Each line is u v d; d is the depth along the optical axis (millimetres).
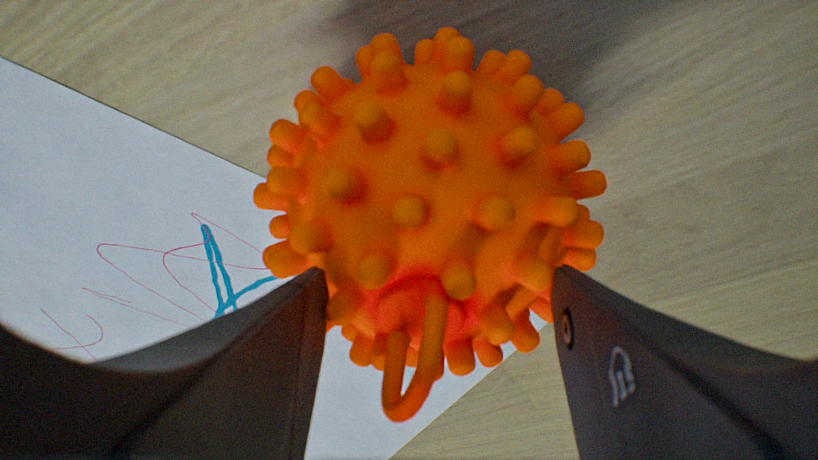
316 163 156
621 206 229
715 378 71
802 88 192
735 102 198
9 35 210
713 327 266
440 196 143
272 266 158
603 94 201
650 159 215
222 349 89
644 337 92
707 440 71
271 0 193
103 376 59
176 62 210
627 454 100
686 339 90
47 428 51
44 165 246
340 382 321
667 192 223
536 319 274
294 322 121
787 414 57
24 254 283
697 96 198
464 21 190
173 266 277
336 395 329
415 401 131
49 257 282
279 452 114
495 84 163
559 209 146
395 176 144
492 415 327
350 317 150
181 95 219
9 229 273
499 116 152
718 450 69
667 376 82
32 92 224
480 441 345
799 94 194
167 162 238
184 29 202
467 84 142
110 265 281
